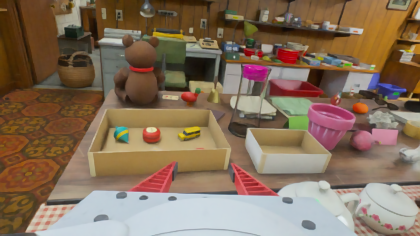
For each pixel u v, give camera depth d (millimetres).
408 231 496
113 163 537
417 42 3452
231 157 676
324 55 3043
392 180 658
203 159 589
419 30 3465
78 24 4872
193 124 811
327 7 3058
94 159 522
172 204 63
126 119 749
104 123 685
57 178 1514
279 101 1119
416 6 3285
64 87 2963
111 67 2289
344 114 787
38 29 2938
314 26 2827
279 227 57
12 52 2629
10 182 1441
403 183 659
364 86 2999
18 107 2340
